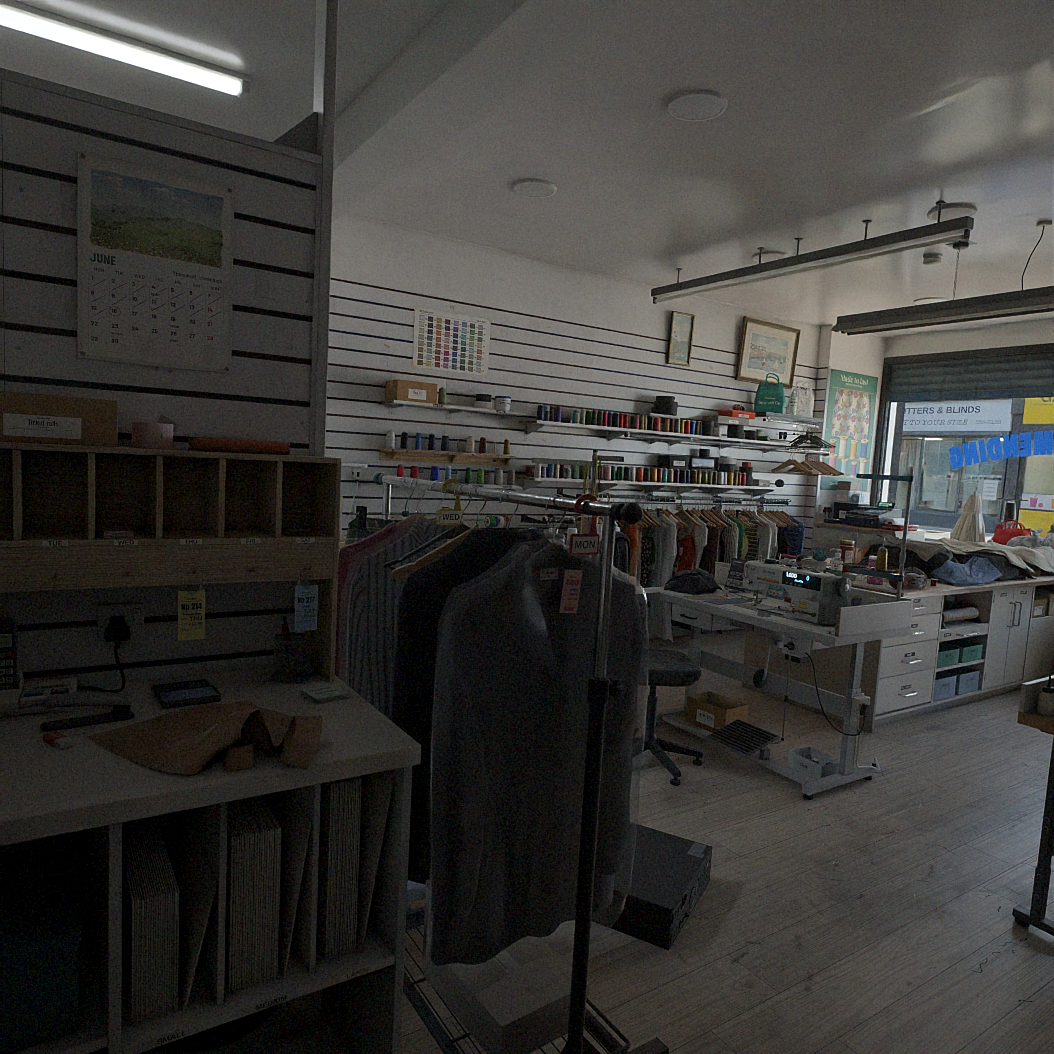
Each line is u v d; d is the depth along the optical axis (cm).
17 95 141.8
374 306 459.3
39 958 112.5
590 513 144.4
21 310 145.7
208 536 156.1
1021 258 457.6
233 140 163.0
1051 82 257.5
